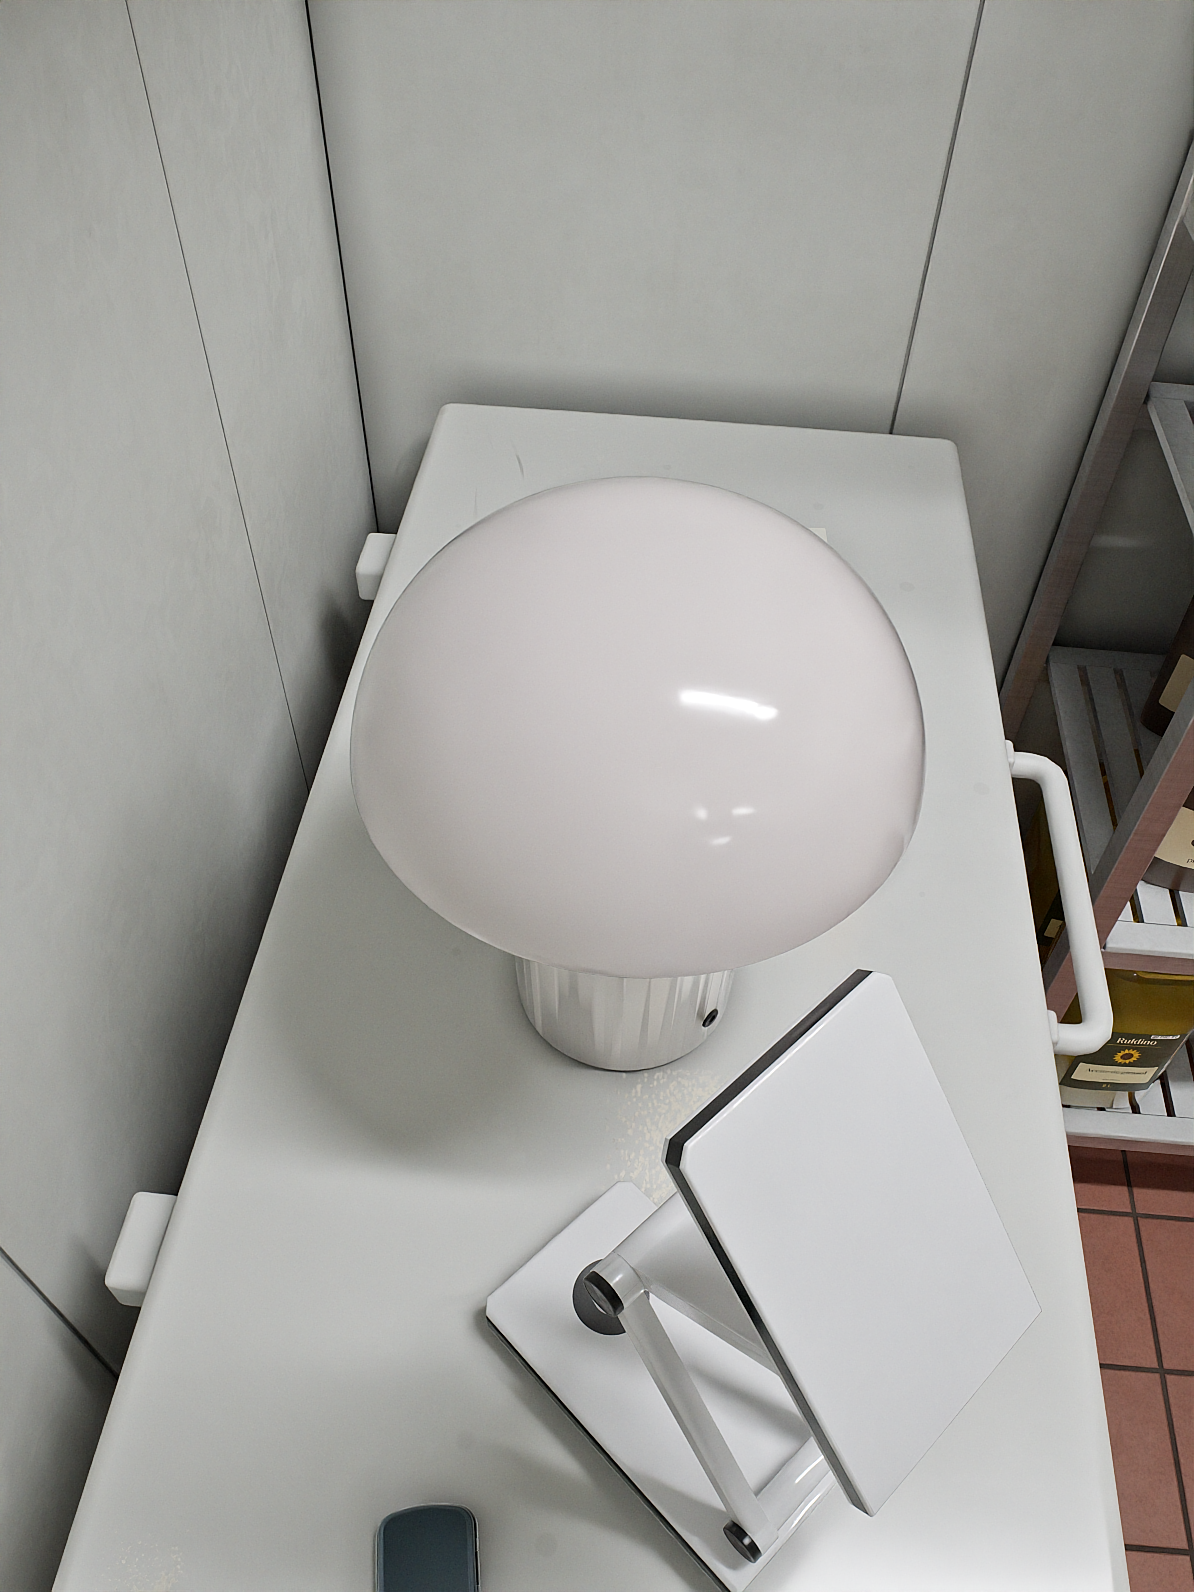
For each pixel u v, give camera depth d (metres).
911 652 1.050
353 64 1.084
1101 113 1.054
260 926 1.160
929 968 0.842
